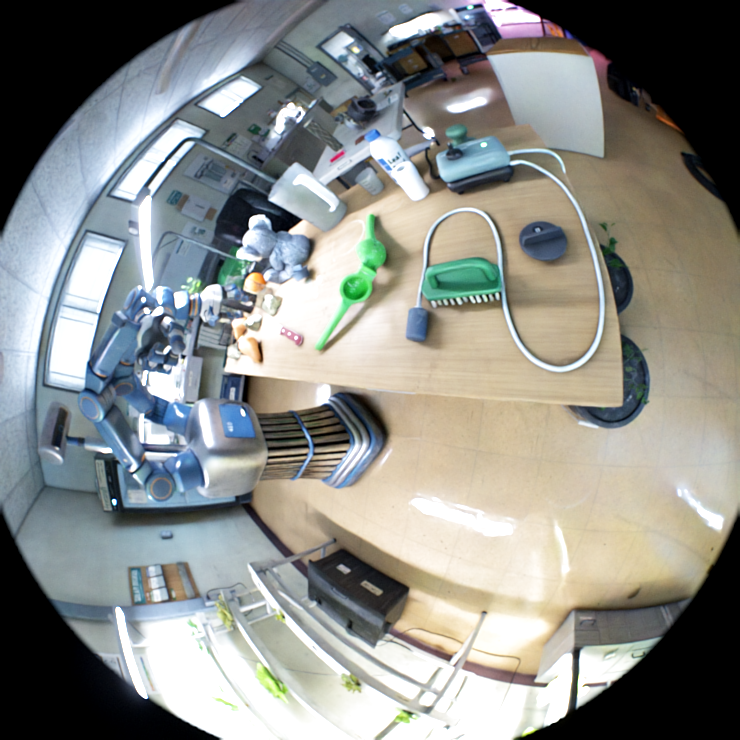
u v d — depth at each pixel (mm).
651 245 388
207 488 598
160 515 1432
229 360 927
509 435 848
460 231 298
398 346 344
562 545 558
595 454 581
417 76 1373
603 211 558
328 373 439
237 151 2083
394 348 348
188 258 2028
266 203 1315
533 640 391
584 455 614
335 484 1208
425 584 900
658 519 262
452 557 865
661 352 408
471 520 865
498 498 815
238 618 581
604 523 462
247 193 1203
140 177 1139
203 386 2366
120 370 357
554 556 562
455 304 293
